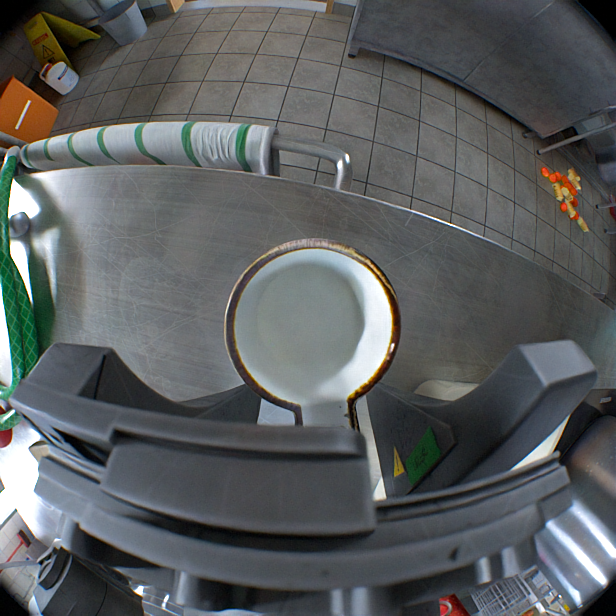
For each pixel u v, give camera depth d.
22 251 0.145
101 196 0.148
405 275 0.170
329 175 0.964
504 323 0.181
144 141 0.171
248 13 0.793
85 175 0.144
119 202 0.150
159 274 0.160
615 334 0.203
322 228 0.163
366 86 0.911
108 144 0.169
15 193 0.135
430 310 0.174
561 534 0.132
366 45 0.748
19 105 0.455
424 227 0.166
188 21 0.769
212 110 0.889
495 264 0.173
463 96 0.931
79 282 0.155
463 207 1.012
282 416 0.178
